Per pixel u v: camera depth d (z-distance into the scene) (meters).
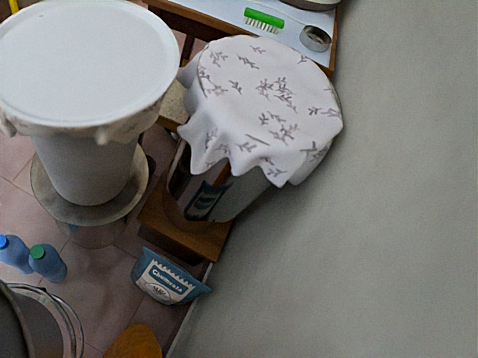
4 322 0.249
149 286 0.752
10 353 0.228
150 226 0.796
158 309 0.865
